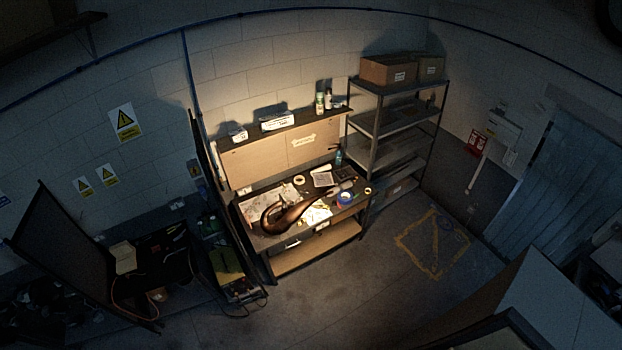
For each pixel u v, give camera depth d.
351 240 2.765
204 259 2.234
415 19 2.081
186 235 1.775
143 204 1.595
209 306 2.027
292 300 2.167
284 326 1.930
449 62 2.213
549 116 1.370
